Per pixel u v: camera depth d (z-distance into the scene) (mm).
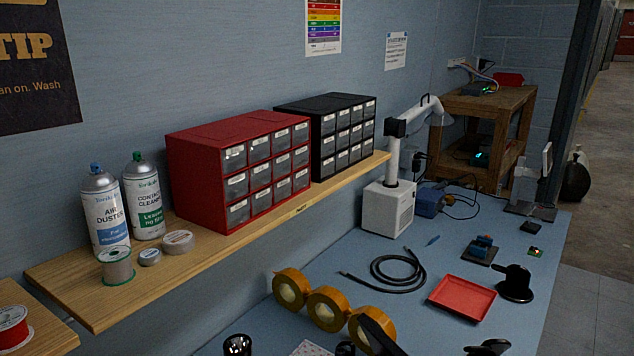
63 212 781
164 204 968
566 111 2881
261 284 1361
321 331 1230
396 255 1604
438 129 2384
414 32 1944
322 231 1624
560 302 2661
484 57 2970
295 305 1289
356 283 1452
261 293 1372
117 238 773
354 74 1566
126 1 793
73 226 802
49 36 698
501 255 1629
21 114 689
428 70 2203
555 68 2736
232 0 1005
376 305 1341
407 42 1903
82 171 793
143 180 795
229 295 1237
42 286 702
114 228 764
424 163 2485
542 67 2777
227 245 826
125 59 816
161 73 888
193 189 874
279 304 1344
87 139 788
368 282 1457
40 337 590
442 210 1937
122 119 837
